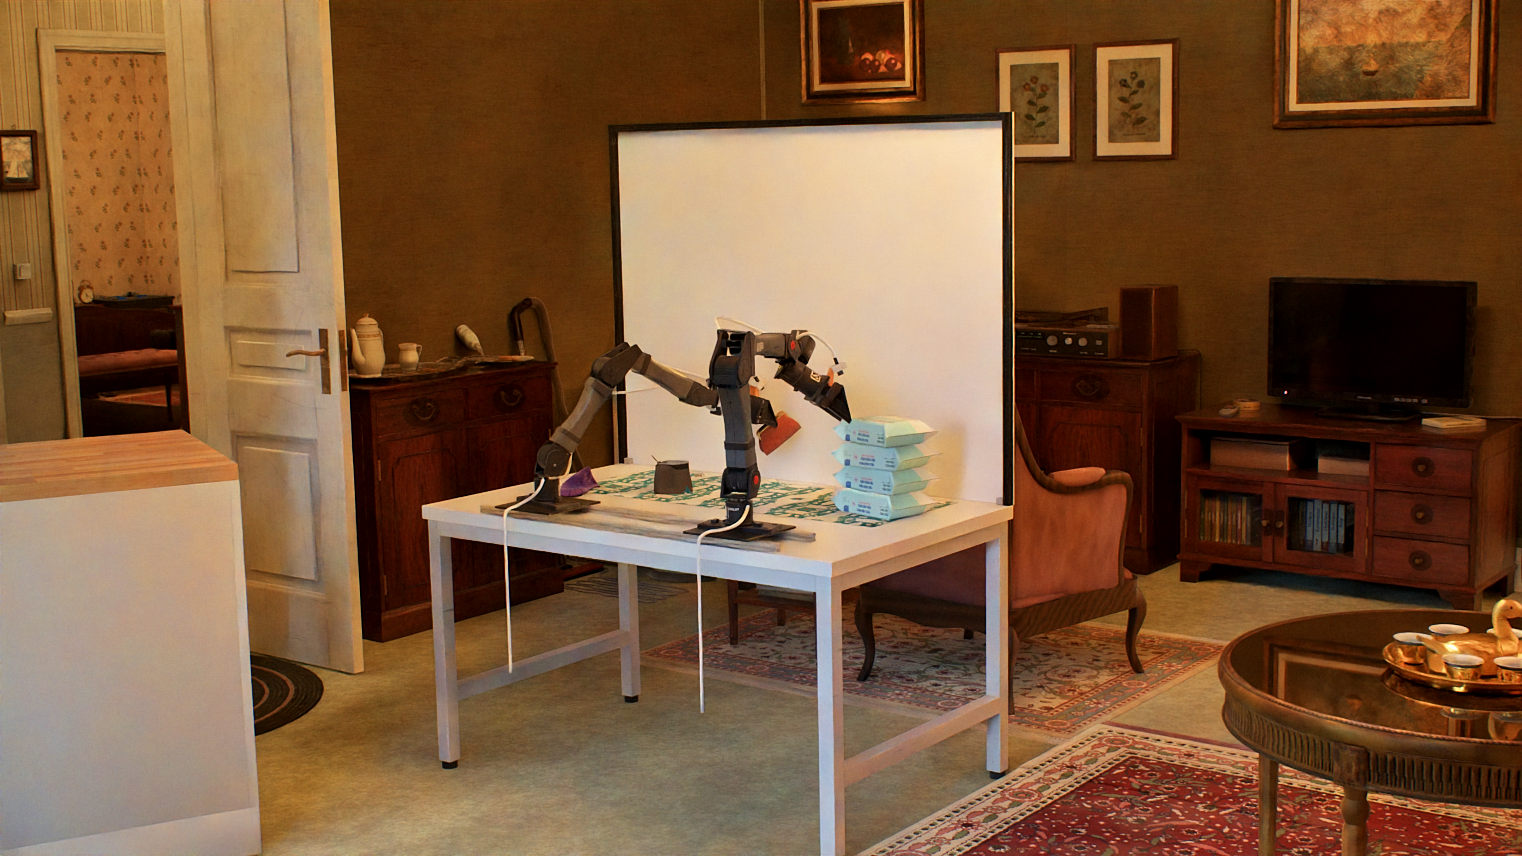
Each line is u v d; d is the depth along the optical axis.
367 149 6.766
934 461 4.952
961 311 4.844
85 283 13.912
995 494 4.853
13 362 8.416
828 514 4.748
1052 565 5.492
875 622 6.520
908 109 8.102
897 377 4.988
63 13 8.487
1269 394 7.027
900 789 4.843
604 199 7.773
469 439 6.683
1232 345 7.353
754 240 5.215
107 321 11.731
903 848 4.415
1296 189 7.120
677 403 5.458
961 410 4.882
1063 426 7.323
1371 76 6.877
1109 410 7.197
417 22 6.909
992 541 4.816
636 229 5.468
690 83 8.152
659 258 5.430
